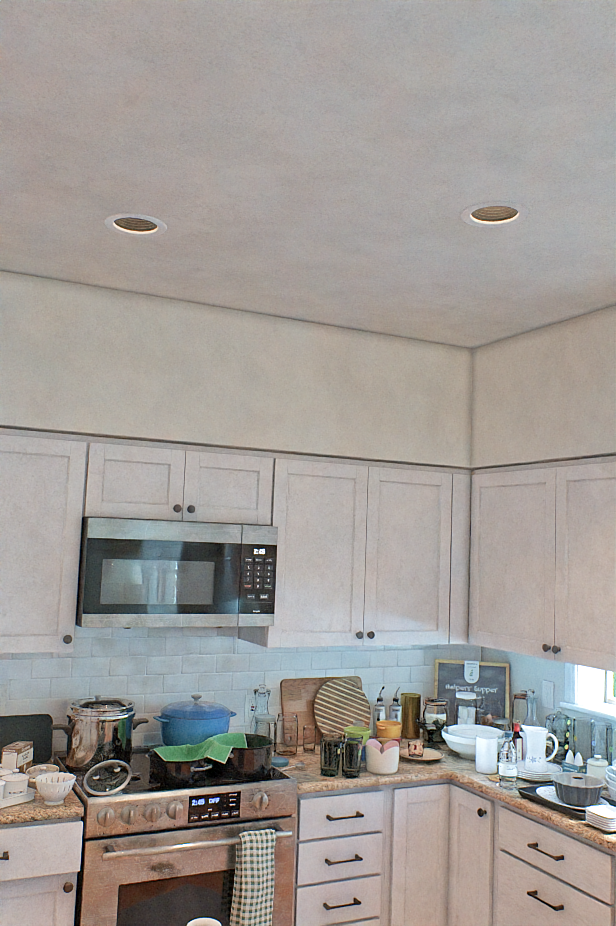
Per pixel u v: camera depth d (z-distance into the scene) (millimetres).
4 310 3067
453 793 3397
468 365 3976
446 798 3412
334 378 3652
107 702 3243
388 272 2931
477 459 3891
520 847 3027
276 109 1858
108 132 1993
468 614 3920
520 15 1499
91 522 3094
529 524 3581
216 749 3077
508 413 3719
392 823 3308
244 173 2188
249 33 1584
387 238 2609
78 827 2732
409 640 3747
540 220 2422
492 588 3766
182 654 3611
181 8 1516
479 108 1821
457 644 4239
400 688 4074
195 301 3377
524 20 1513
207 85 1771
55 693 3369
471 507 3937
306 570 3556
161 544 3205
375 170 2141
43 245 2789
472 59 1640
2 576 3023
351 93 1781
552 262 2767
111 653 3479
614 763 3086
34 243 2773
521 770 3277
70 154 2115
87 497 3170
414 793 3348
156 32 1591
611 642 3129
